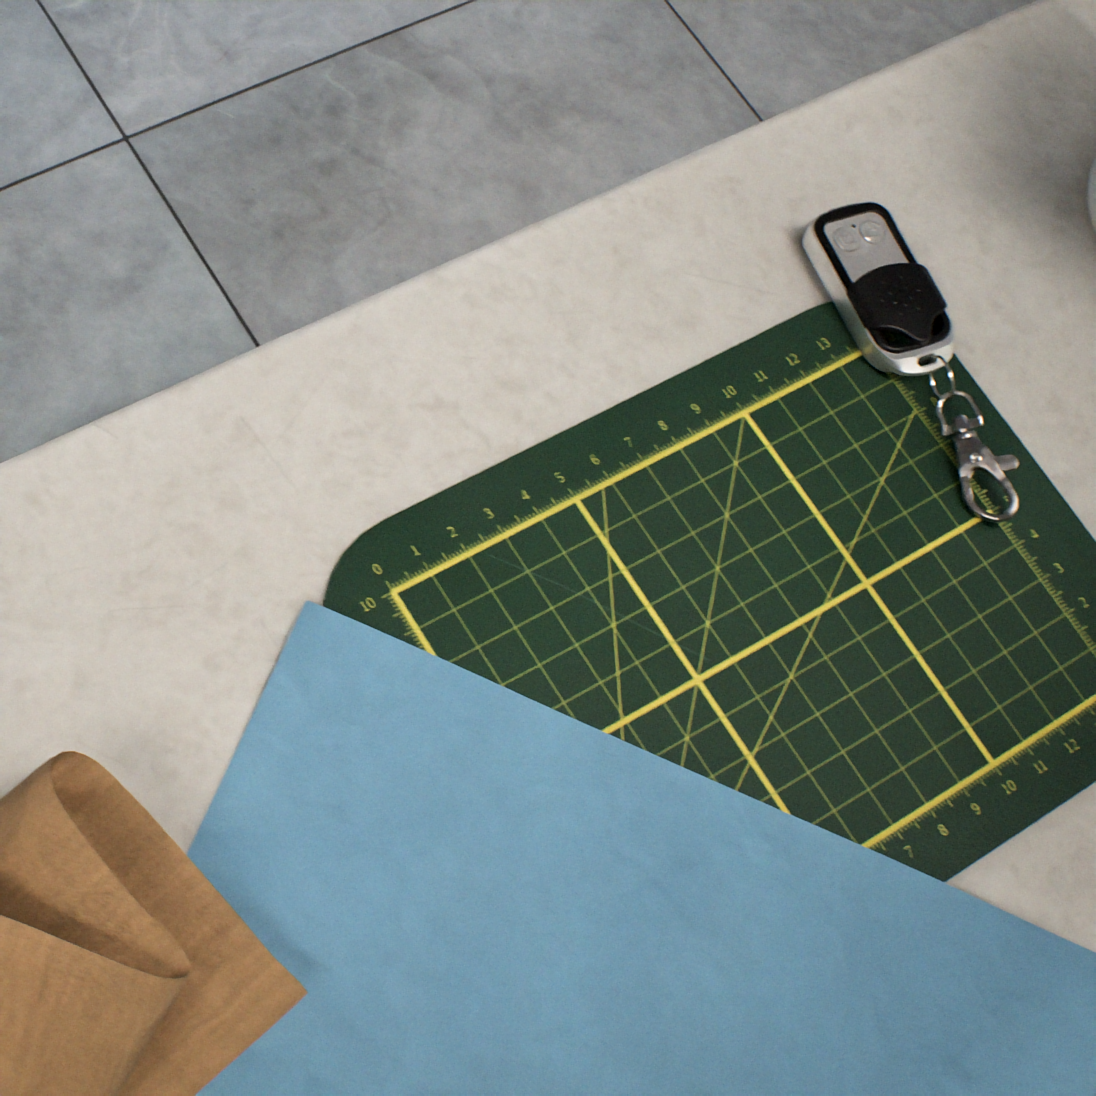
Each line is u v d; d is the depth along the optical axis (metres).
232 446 0.460
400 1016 0.403
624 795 0.428
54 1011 0.362
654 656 0.444
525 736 0.432
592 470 0.464
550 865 0.419
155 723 0.428
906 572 0.460
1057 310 0.502
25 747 0.423
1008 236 0.511
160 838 0.398
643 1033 0.404
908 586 0.459
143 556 0.446
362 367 0.473
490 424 0.470
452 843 0.419
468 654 0.440
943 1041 0.410
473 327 0.482
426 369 0.475
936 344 0.481
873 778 0.436
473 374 0.476
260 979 0.393
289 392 0.468
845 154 0.518
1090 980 0.420
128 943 0.371
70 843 0.376
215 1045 0.386
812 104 0.525
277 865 0.415
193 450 0.459
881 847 0.428
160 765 0.424
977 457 0.469
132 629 0.437
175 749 0.426
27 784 0.387
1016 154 0.524
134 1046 0.362
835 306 0.493
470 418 0.470
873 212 0.498
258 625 0.441
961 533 0.466
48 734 0.424
